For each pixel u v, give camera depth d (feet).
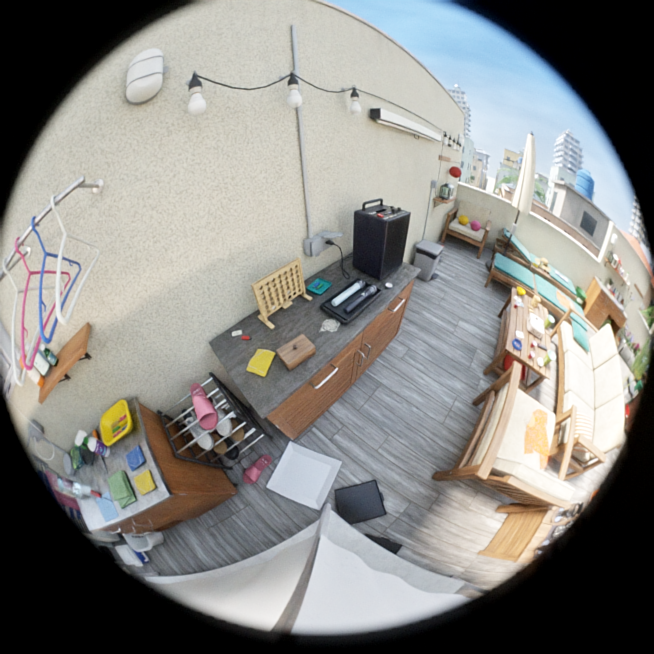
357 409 4.469
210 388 3.338
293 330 3.004
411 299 7.153
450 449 3.361
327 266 4.255
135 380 2.053
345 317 3.073
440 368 5.022
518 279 6.009
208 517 2.298
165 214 1.657
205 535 1.874
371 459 3.540
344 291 3.568
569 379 2.482
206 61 0.760
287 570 0.404
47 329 0.732
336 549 0.796
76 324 1.140
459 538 1.509
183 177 1.590
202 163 1.654
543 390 3.582
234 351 2.754
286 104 1.817
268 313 3.067
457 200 10.298
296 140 2.283
